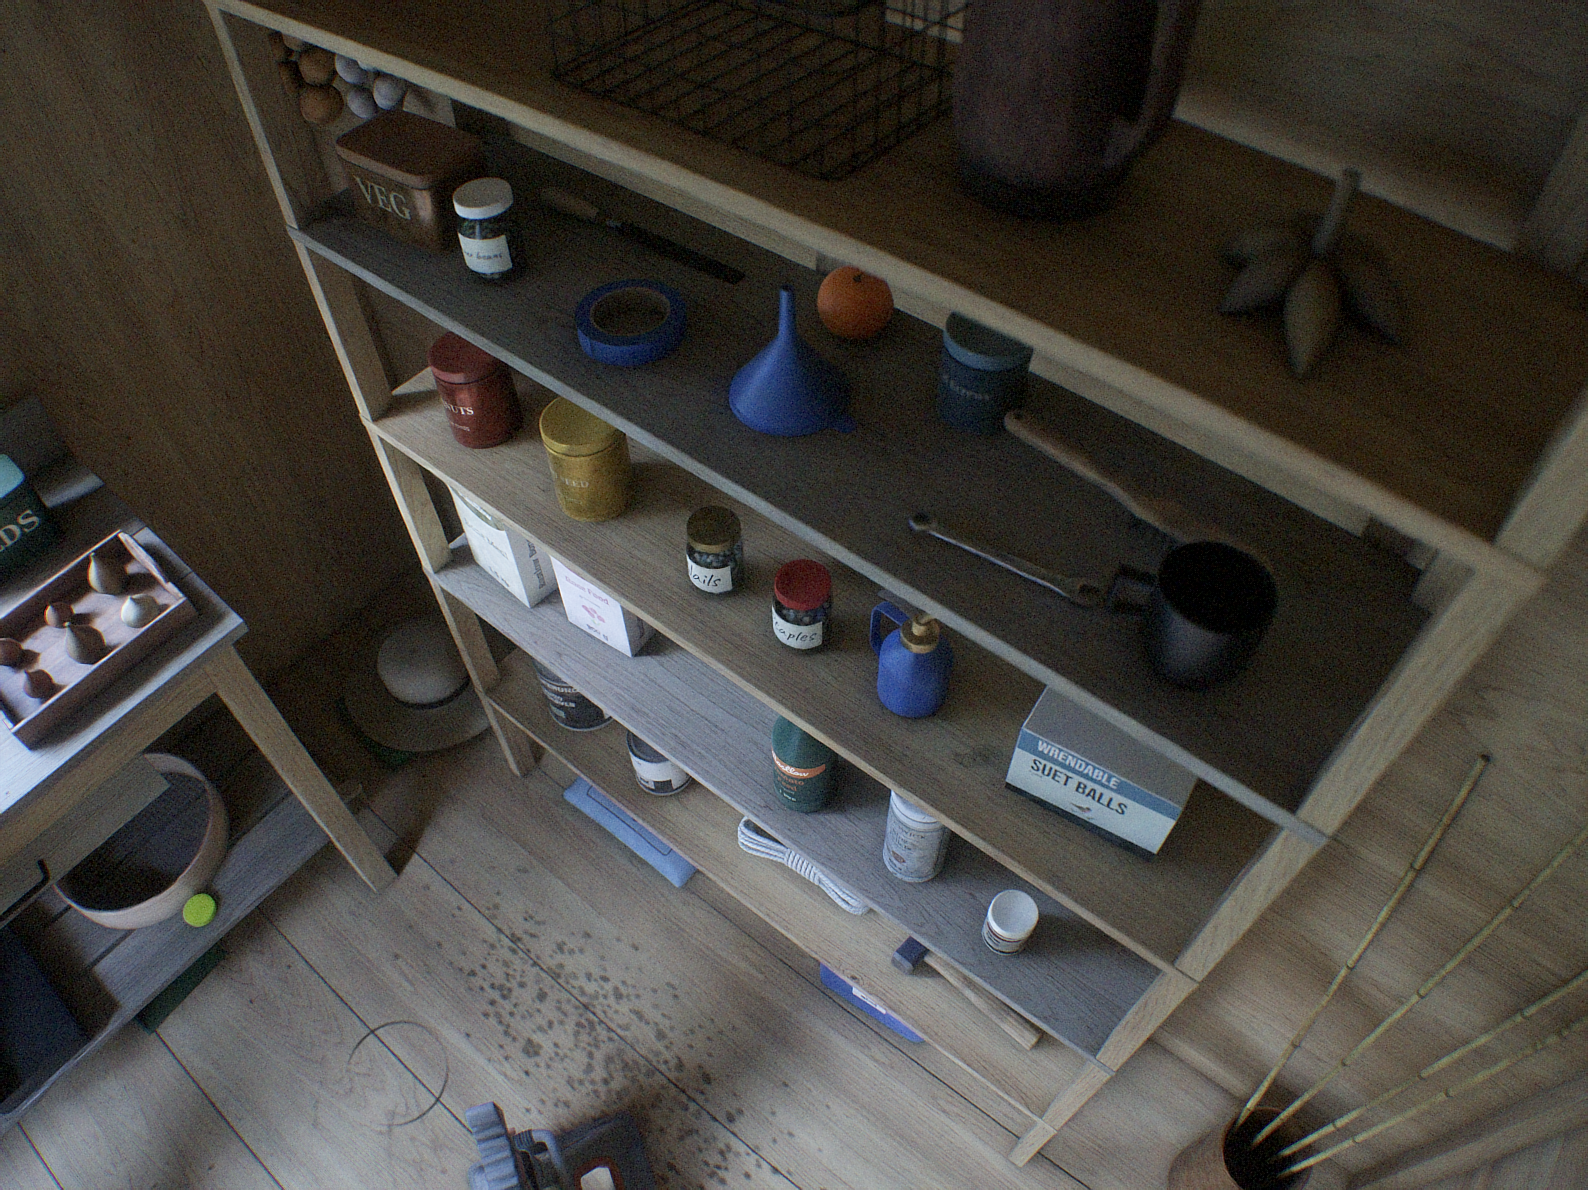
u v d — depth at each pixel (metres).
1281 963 1.507
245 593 2.280
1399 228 0.696
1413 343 0.616
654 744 1.565
